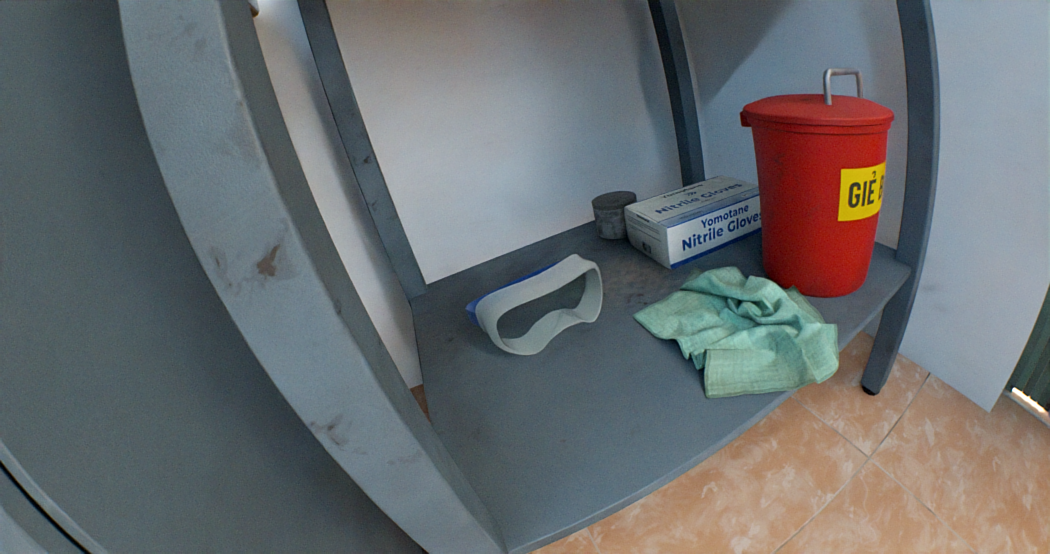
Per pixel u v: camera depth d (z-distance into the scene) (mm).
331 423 135
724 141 766
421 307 603
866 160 254
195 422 155
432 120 635
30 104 60
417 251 718
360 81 569
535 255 660
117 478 84
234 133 88
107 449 86
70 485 58
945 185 306
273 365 119
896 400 399
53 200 83
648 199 573
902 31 210
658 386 330
